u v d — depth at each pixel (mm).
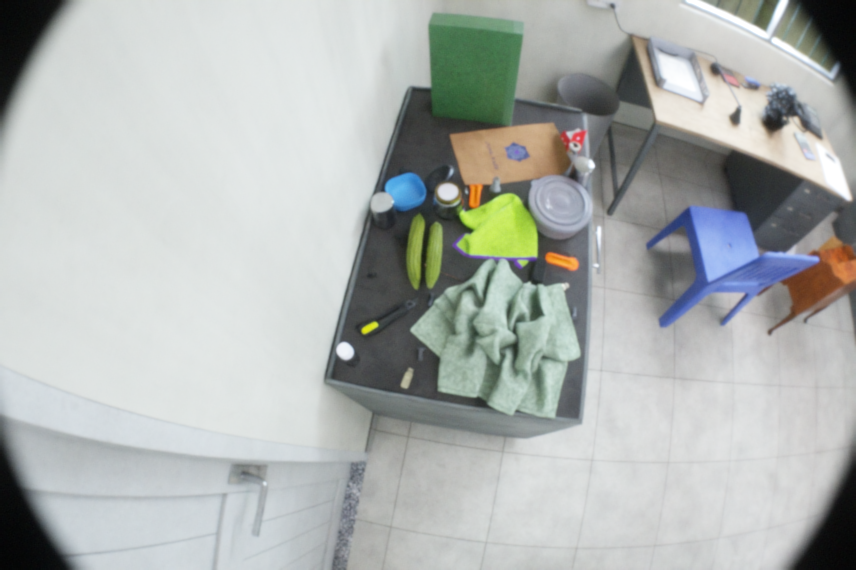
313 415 912
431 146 1229
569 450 1592
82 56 195
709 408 1604
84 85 209
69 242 234
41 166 188
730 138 1318
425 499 1539
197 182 406
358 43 804
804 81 1337
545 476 1554
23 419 180
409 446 1632
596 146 1994
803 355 1646
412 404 1002
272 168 577
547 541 1435
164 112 322
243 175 502
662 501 1453
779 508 1319
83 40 188
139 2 231
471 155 1208
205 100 382
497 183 1096
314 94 661
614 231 2000
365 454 1561
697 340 1745
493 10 1710
